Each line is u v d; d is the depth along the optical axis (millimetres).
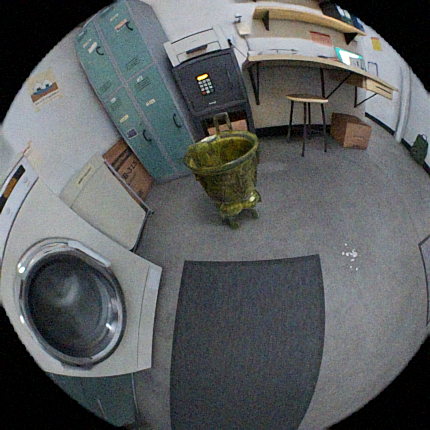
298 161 883
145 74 452
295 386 183
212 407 169
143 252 804
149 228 917
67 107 333
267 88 823
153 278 598
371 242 418
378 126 935
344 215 557
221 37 325
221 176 390
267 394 191
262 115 1049
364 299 302
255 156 410
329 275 440
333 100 730
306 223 613
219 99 697
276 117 1043
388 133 787
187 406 170
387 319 164
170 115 719
